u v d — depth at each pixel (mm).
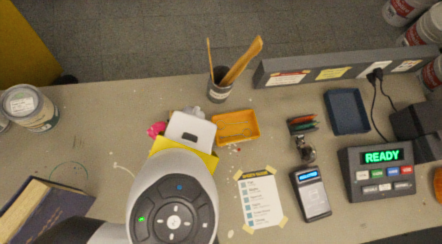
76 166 840
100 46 1972
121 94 930
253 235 856
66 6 2029
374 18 2453
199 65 2048
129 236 217
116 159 863
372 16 2457
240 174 907
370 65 1001
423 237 1348
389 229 928
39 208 528
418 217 957
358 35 2365
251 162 926
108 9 2074
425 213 965
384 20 2464
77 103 899
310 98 1038
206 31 2148
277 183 918
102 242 264
